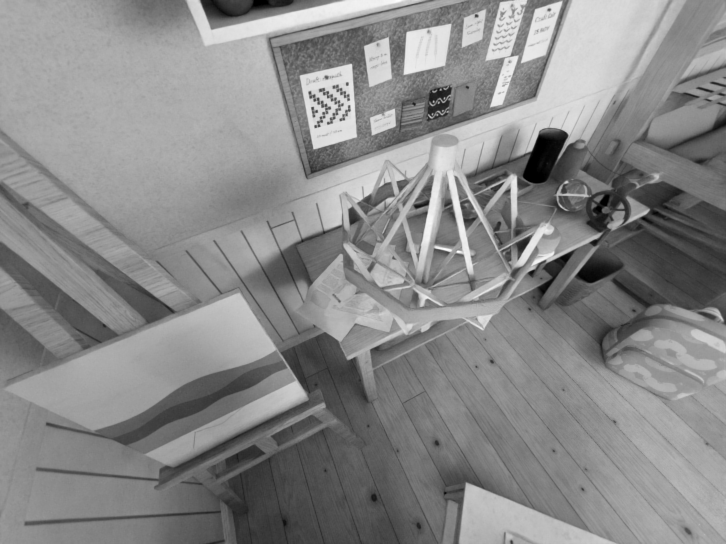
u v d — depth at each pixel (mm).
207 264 1083
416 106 981
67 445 711
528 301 1772
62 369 514
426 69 912
